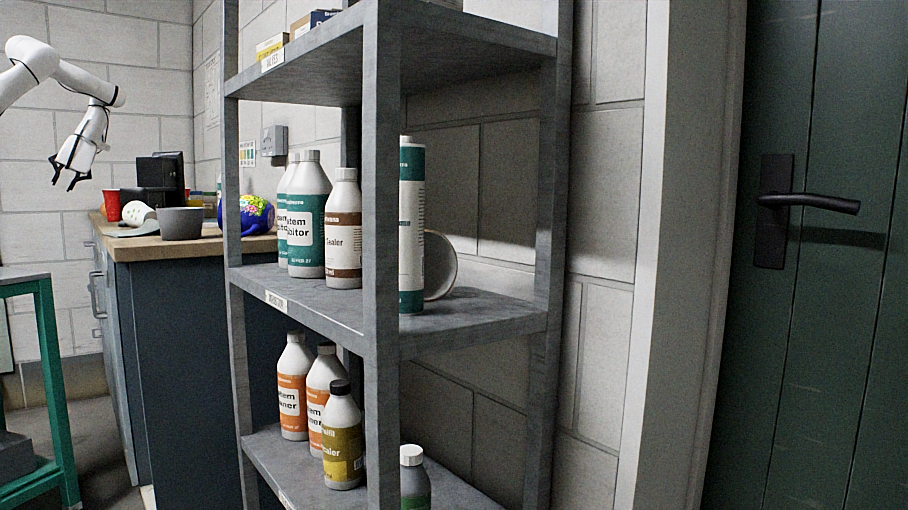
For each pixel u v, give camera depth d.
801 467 0.676
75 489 1.477
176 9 2.450
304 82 0.873
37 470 1.419
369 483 0.624
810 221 0.648
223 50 0.985
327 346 1.017
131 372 1.493
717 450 0.773
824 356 0.646
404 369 1.123
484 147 0.867
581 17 0.690
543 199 0.726
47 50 1.358
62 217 2.292
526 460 0.795
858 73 0.588
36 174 2.206
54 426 1.425
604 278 0.703
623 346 0.686
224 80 0.995
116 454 1.953
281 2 1.529
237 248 1.059
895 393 0.586
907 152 0.559
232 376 1.104
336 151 1.294
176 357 1.149
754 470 0.728
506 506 0.898
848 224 0.613
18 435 1.413
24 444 1.385
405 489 0.759
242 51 1.863
